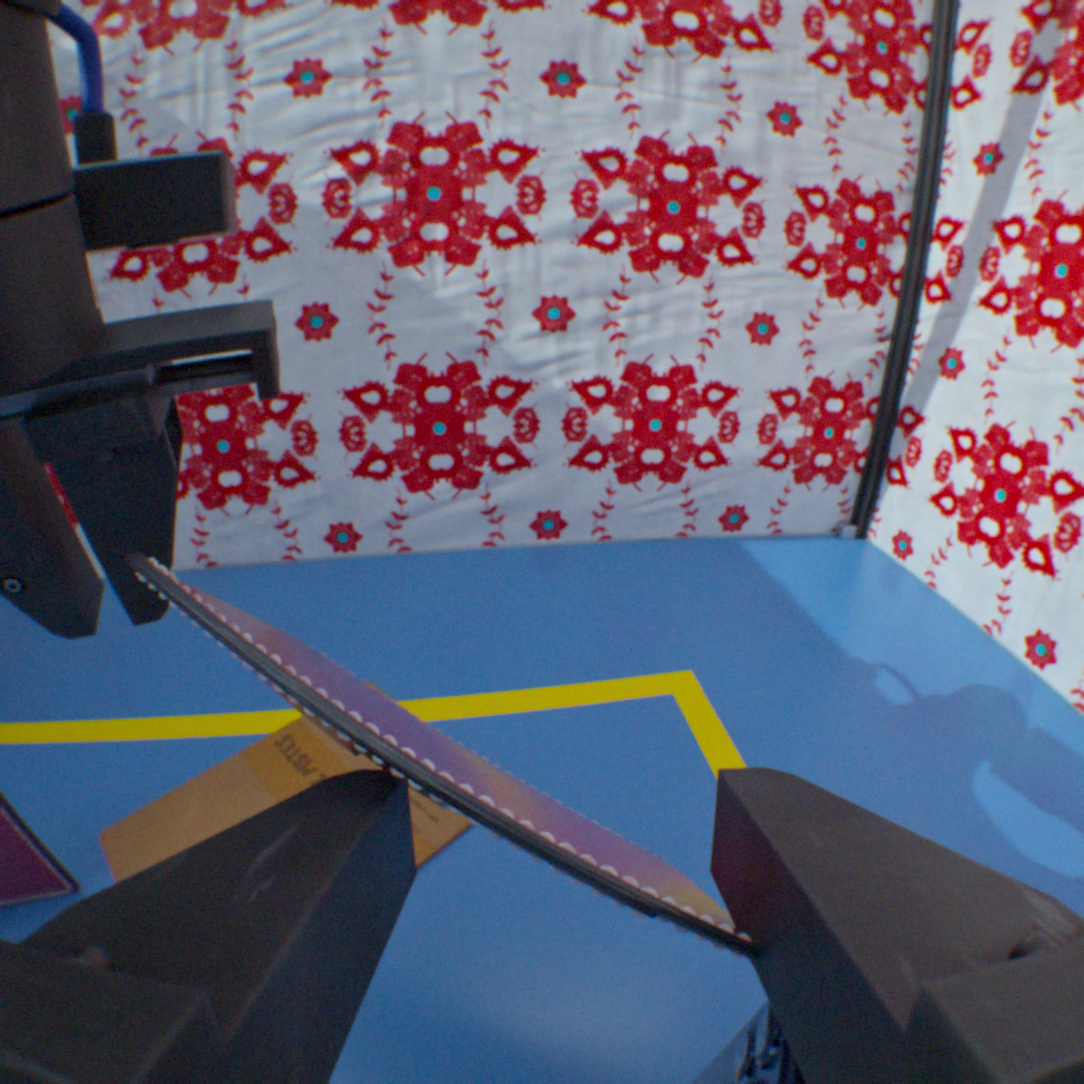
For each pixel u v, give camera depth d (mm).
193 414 445
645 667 425
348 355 457
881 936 54
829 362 553
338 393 472
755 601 518
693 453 580
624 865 102
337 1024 61
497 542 587
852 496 651
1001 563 461
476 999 209
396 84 343
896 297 524
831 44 371
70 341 94
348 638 437
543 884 263
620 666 424
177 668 385
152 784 286
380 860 87
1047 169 324
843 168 442
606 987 217
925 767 335
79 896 213
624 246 456
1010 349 415
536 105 375
